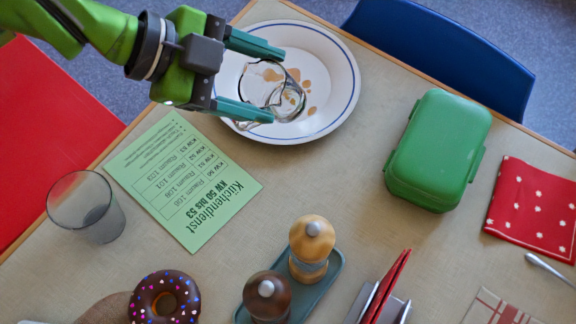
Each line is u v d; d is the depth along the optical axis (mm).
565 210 798
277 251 759
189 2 1936
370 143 844
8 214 819
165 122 851
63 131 889
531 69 1835
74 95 923
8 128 889
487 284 745
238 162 823
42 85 931
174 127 847
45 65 951
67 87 930
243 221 779
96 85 1759
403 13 927
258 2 976
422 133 781
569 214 795
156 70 488
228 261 750
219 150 830
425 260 758
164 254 753
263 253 757
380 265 753
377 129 857
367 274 747
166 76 491
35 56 959
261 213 785
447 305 730
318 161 827
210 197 793
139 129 846
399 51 996
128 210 782
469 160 763
